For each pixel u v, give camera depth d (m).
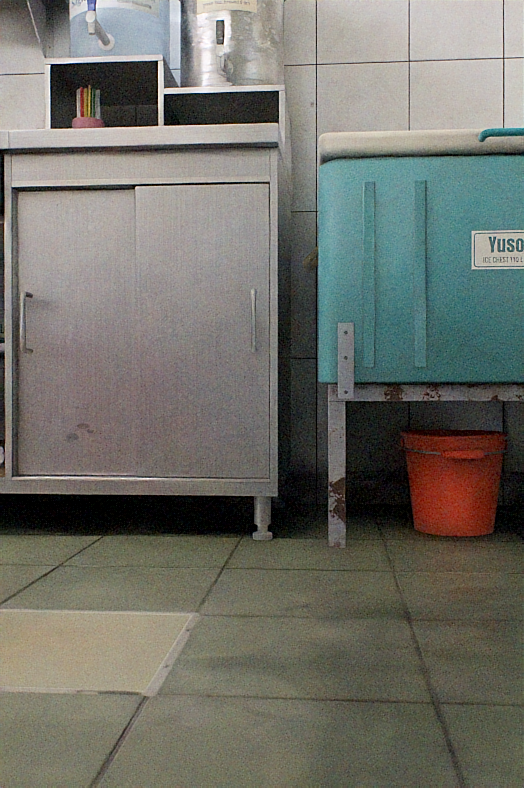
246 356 1.718
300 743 0.752
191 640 1.055
